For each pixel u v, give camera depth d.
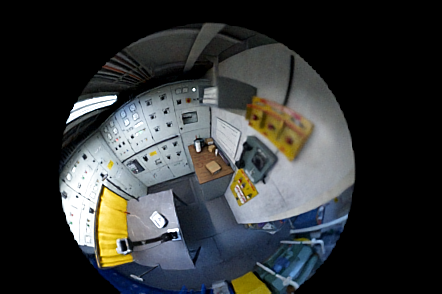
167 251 0.438
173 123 0.915
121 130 0.531
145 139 0.882
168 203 0.799
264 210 0.536
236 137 0.692
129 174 1.073
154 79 0.297
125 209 0.628
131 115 0.492
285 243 0.554
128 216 0.600
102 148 0.359
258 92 0.232
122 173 0.854
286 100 0.111
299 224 0.582
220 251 0.913
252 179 0.548
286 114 0.141
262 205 0.563
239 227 1.198
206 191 1.138
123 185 0.826
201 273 0.557
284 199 0.319
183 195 1.674
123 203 0.640
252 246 0.869
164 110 0.706
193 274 0.528
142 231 0.528
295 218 0.900
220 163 1.038
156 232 0.564
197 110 0.881
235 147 0.773
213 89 0.286
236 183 0.980
